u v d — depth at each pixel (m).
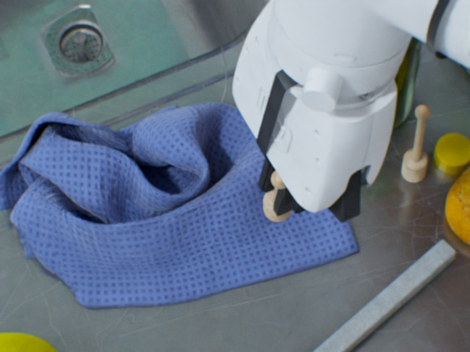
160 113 1.210
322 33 0.705
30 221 1.161
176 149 1.165
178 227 1.144
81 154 1.160
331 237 1.176
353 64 0.722
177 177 1.205
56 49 1.625
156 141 1.175
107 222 1.166
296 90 0.758
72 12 1.646
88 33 1.648
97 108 1.246
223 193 1.152
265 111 0.811
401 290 1.139
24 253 1.185
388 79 0.755
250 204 1.160
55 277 1.174
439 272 1.161
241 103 0.857
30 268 1.179
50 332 1.154
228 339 1.145
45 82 1.606
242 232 1.164
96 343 1.148
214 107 1.224
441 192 1.194
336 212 0.850
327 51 0.715
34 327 1.156
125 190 1.174
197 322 1.152
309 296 1.158
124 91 1.253
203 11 1.613
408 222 1.183
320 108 0.734
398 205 1.190
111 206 1.162
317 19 0.698
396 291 1.139
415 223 1.182
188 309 1.158
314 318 1.150
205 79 1.254
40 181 1.178
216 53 1.267
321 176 0.797
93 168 1.157
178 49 1.615
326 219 1.182
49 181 1.180
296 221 1.182
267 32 0.774
